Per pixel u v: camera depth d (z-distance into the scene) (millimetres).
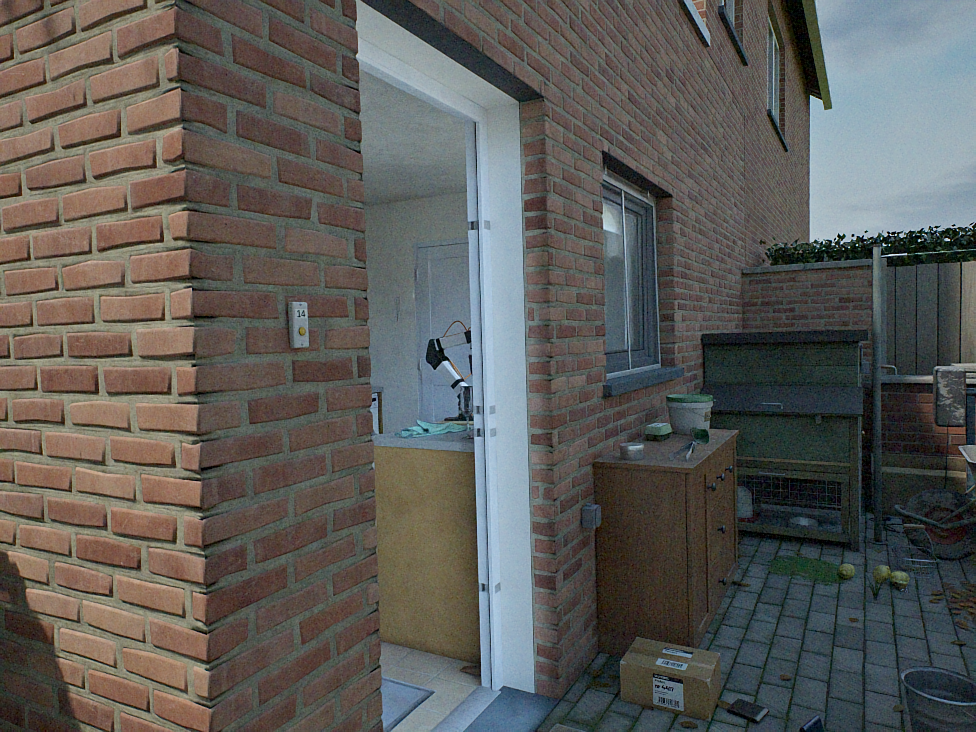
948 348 5406
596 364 2831
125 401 1244
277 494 1302
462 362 5455
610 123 2990
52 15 1276
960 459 5137
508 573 2551
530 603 2513
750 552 4033
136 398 1228
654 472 2673
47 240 1326
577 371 2656
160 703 1236
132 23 1167
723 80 5300
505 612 2566
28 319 1372
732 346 4565
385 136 3815
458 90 2290
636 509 2717
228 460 1199
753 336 4451
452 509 2770
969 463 3743
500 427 2533
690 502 2613
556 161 2480
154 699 1244
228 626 1201
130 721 1282
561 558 2502
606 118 2939
